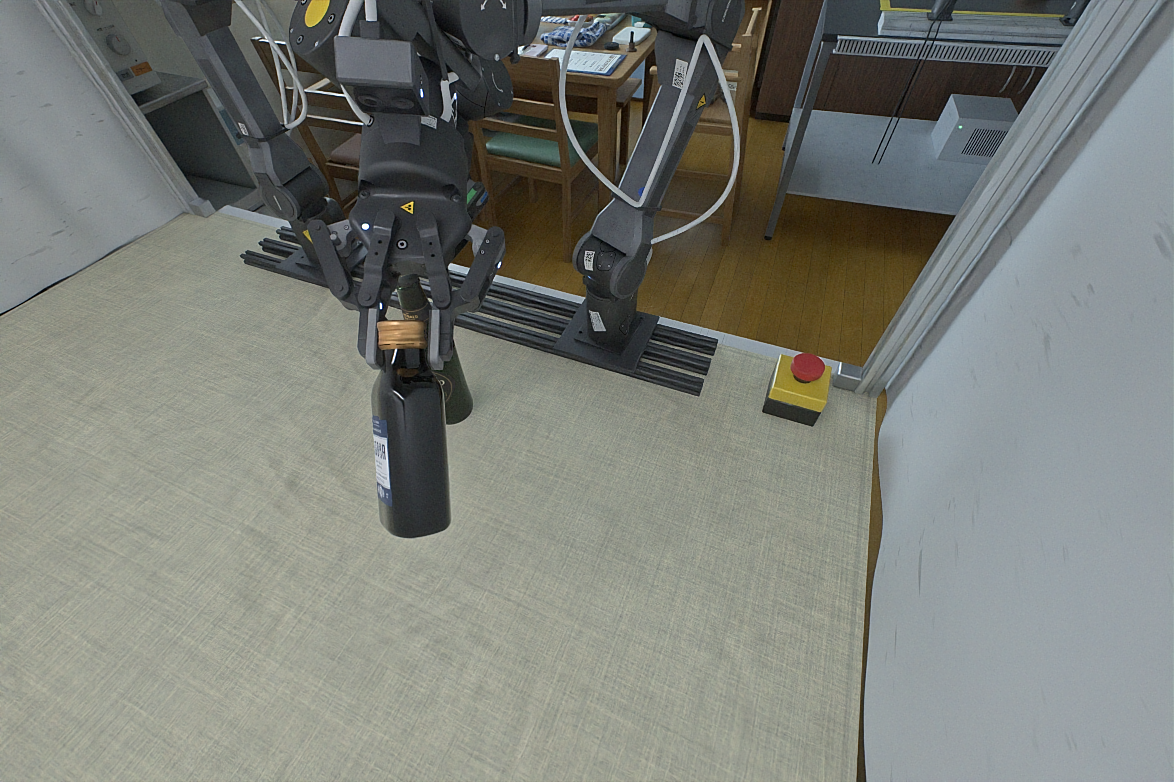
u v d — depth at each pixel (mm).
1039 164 447
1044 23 1597
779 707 468
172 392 733
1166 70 336
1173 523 230
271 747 456
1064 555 286
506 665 494
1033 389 377
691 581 543
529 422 685
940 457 489
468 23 347
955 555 396
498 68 577
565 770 441
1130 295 312
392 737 459
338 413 702
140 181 971
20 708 482
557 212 2549
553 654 499
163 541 585
